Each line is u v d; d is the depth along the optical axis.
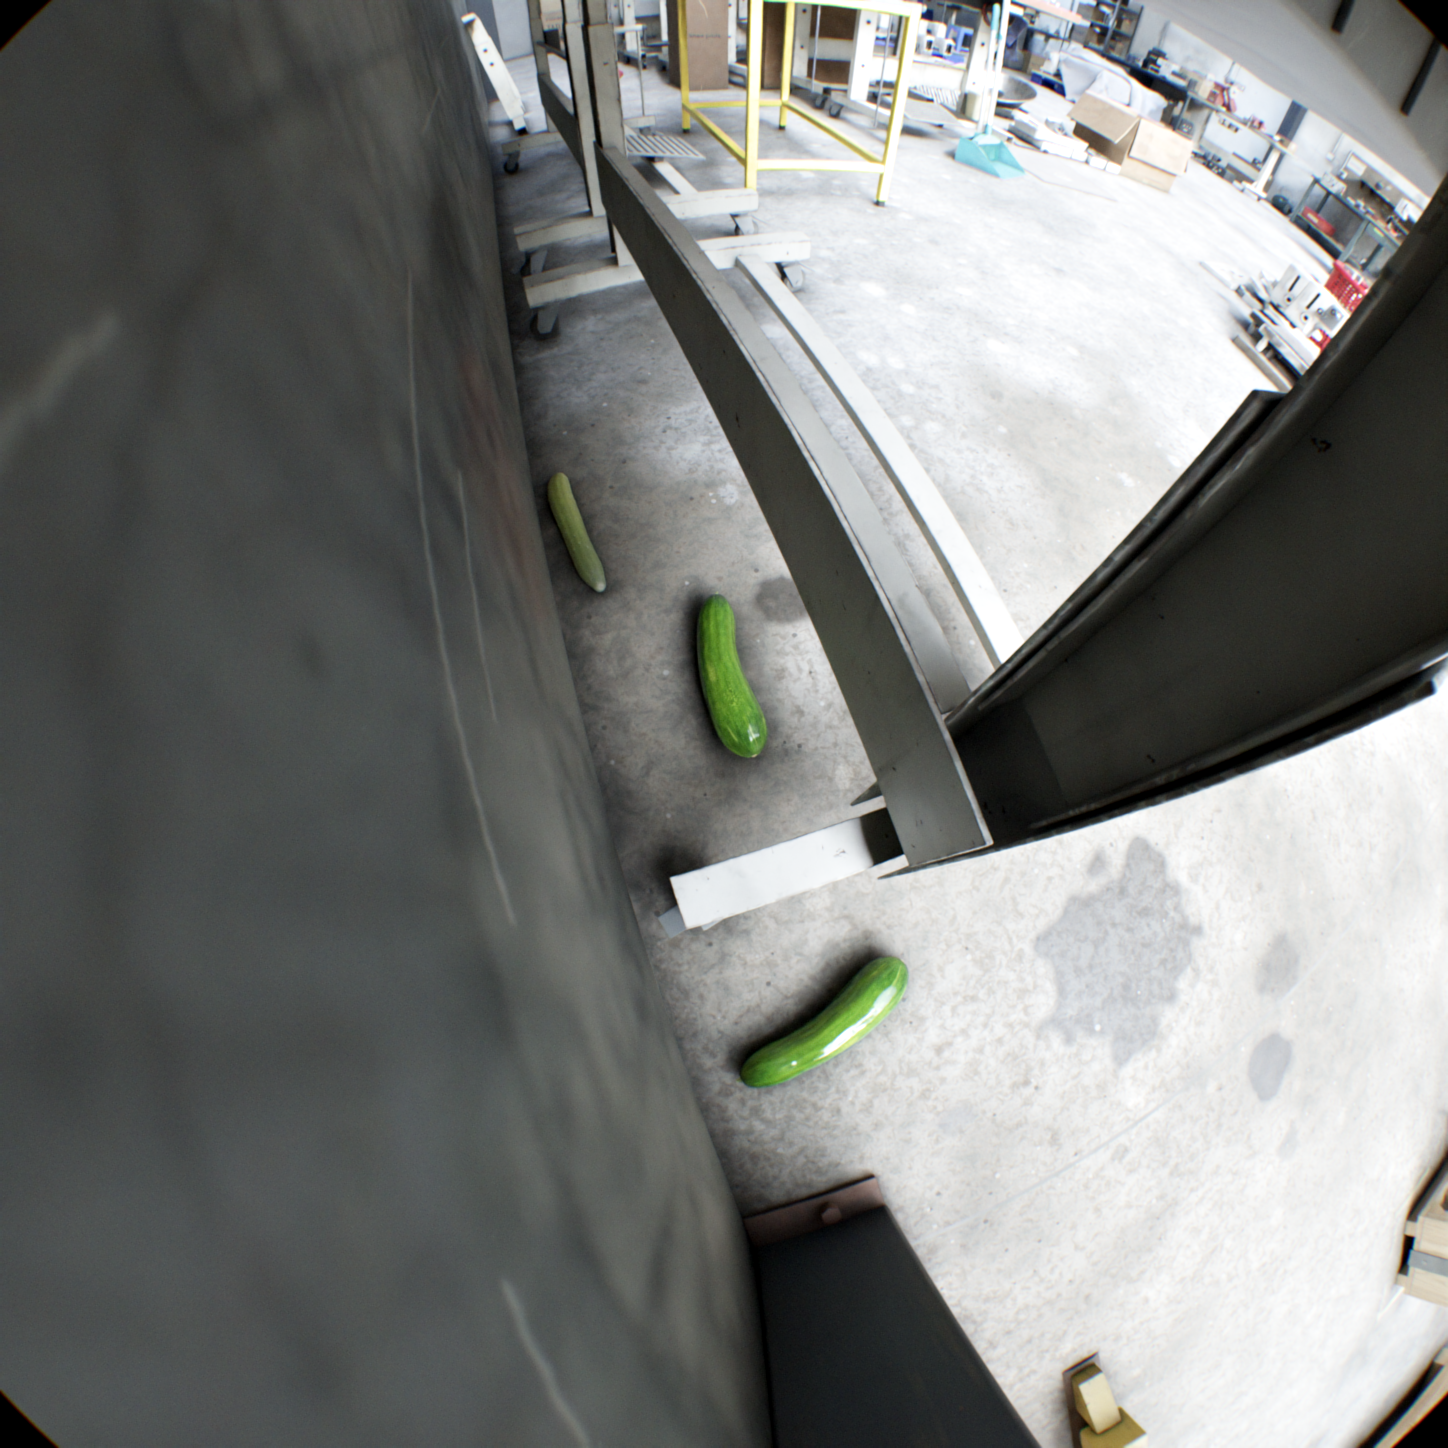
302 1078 0.077
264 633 0.111
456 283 0.445
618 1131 0.245
